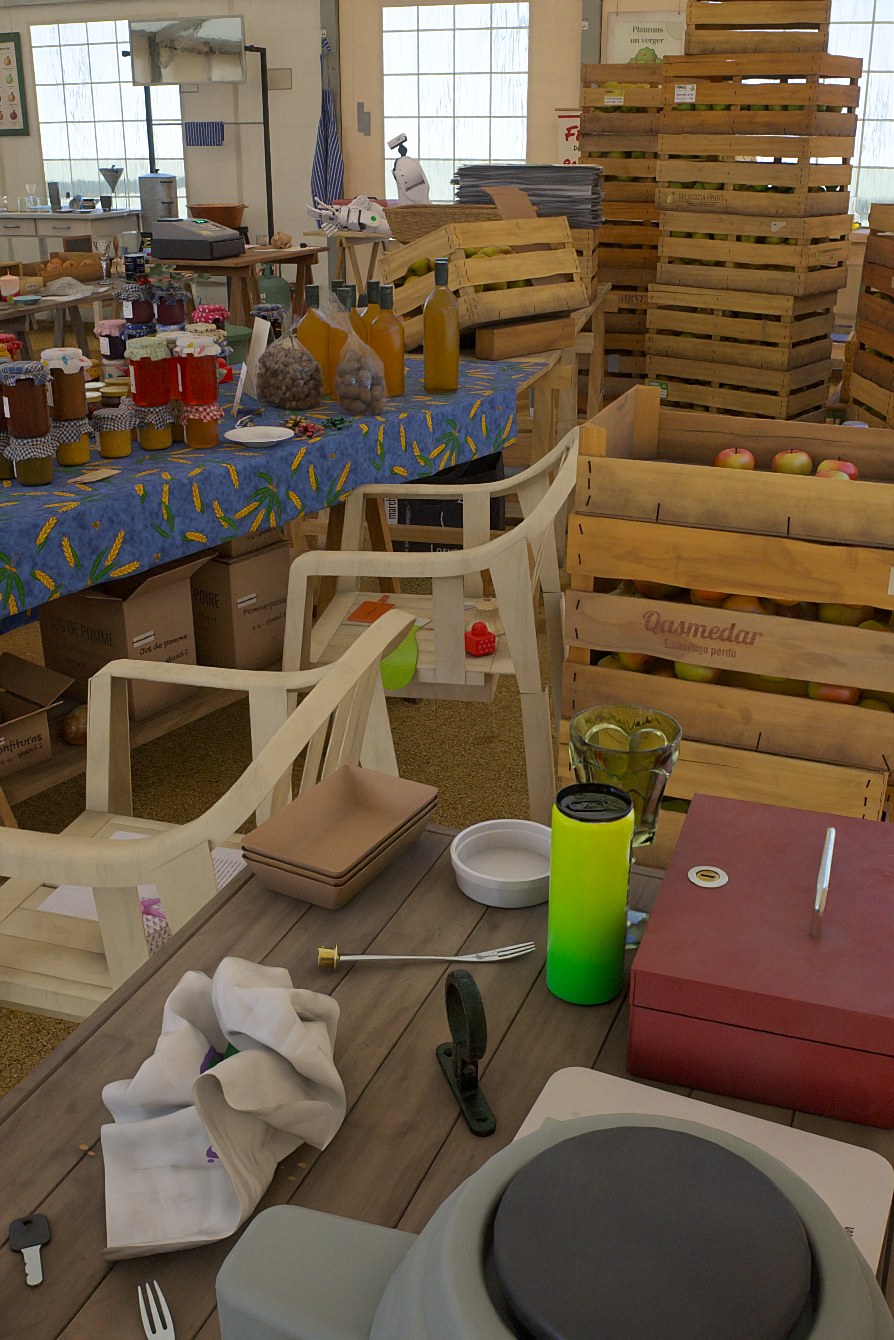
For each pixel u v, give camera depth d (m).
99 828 1.822
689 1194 0.324
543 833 1.103
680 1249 0.307
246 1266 0.365
